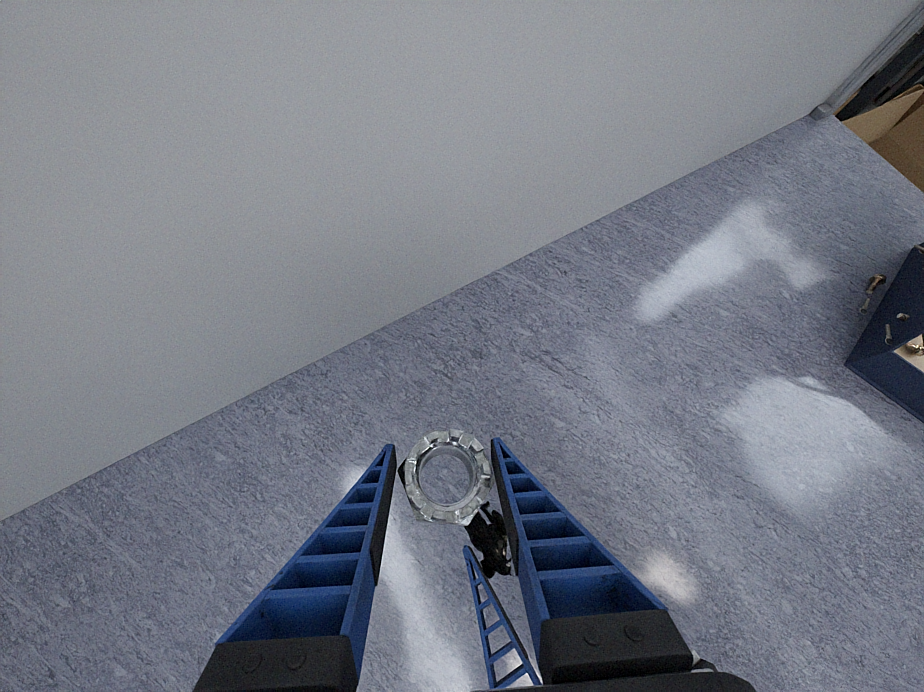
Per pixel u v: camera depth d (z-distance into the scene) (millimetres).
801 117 627
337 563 128
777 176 586
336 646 100
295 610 117
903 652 379
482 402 463
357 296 400
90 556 403
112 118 167
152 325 285
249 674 94
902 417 460
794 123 625
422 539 412
